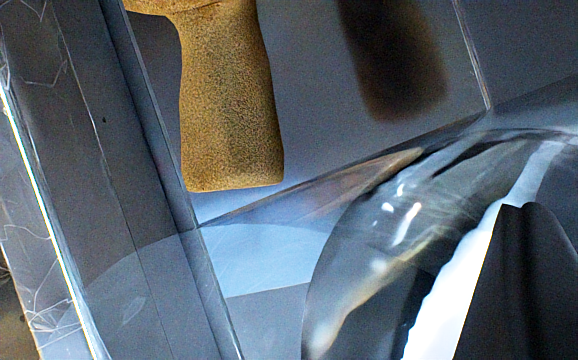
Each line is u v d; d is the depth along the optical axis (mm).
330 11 762
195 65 711
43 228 374
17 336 491
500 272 77
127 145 434
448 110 739
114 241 386
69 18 427
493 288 78
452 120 739
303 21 772
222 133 704
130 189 432
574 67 360
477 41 372
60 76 383
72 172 380
